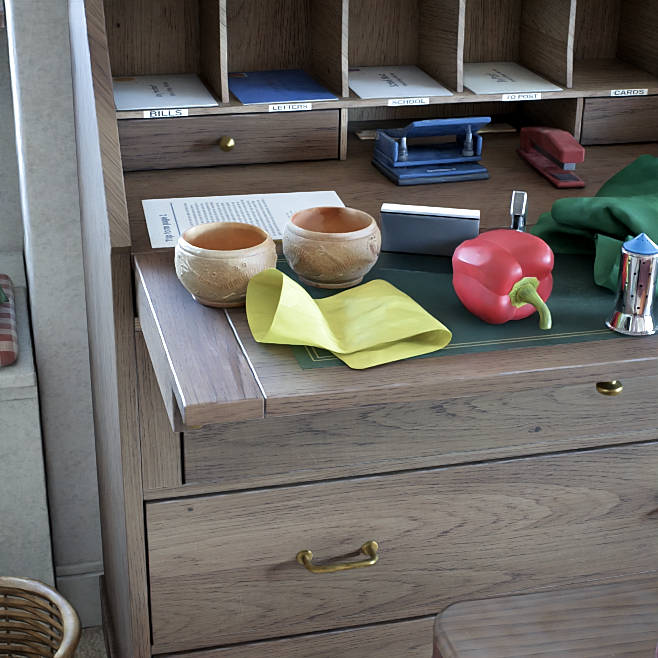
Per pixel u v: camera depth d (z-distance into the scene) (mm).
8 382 1643
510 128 1629
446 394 970
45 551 1784
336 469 1355
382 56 1636
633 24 1662
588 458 1431
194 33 1562
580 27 1690
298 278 1145
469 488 1405
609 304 1103
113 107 1225
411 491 1387
